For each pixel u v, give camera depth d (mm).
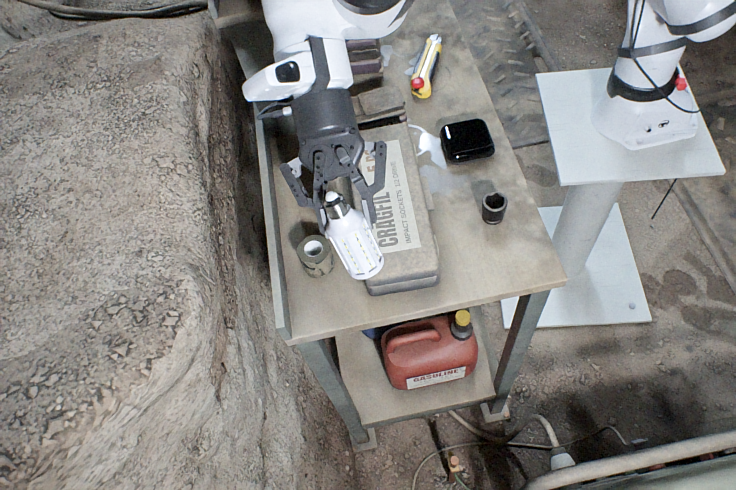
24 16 1275
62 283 754
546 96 1285
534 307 935
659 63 1028
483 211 877
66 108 928
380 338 1510
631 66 1060
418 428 1578
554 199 1940
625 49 1049
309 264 837
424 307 832
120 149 874
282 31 620
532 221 893
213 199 1075
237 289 1176
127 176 848
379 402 1425
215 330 855
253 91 607
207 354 816
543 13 2458
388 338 1345
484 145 946
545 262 852
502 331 1704
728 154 1964
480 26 2448
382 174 652
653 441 1500
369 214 665
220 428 977
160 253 776
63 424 609
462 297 835
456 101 1047
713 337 1633
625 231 1832
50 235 808
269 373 1302
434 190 944
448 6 1196
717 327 1647
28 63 992
